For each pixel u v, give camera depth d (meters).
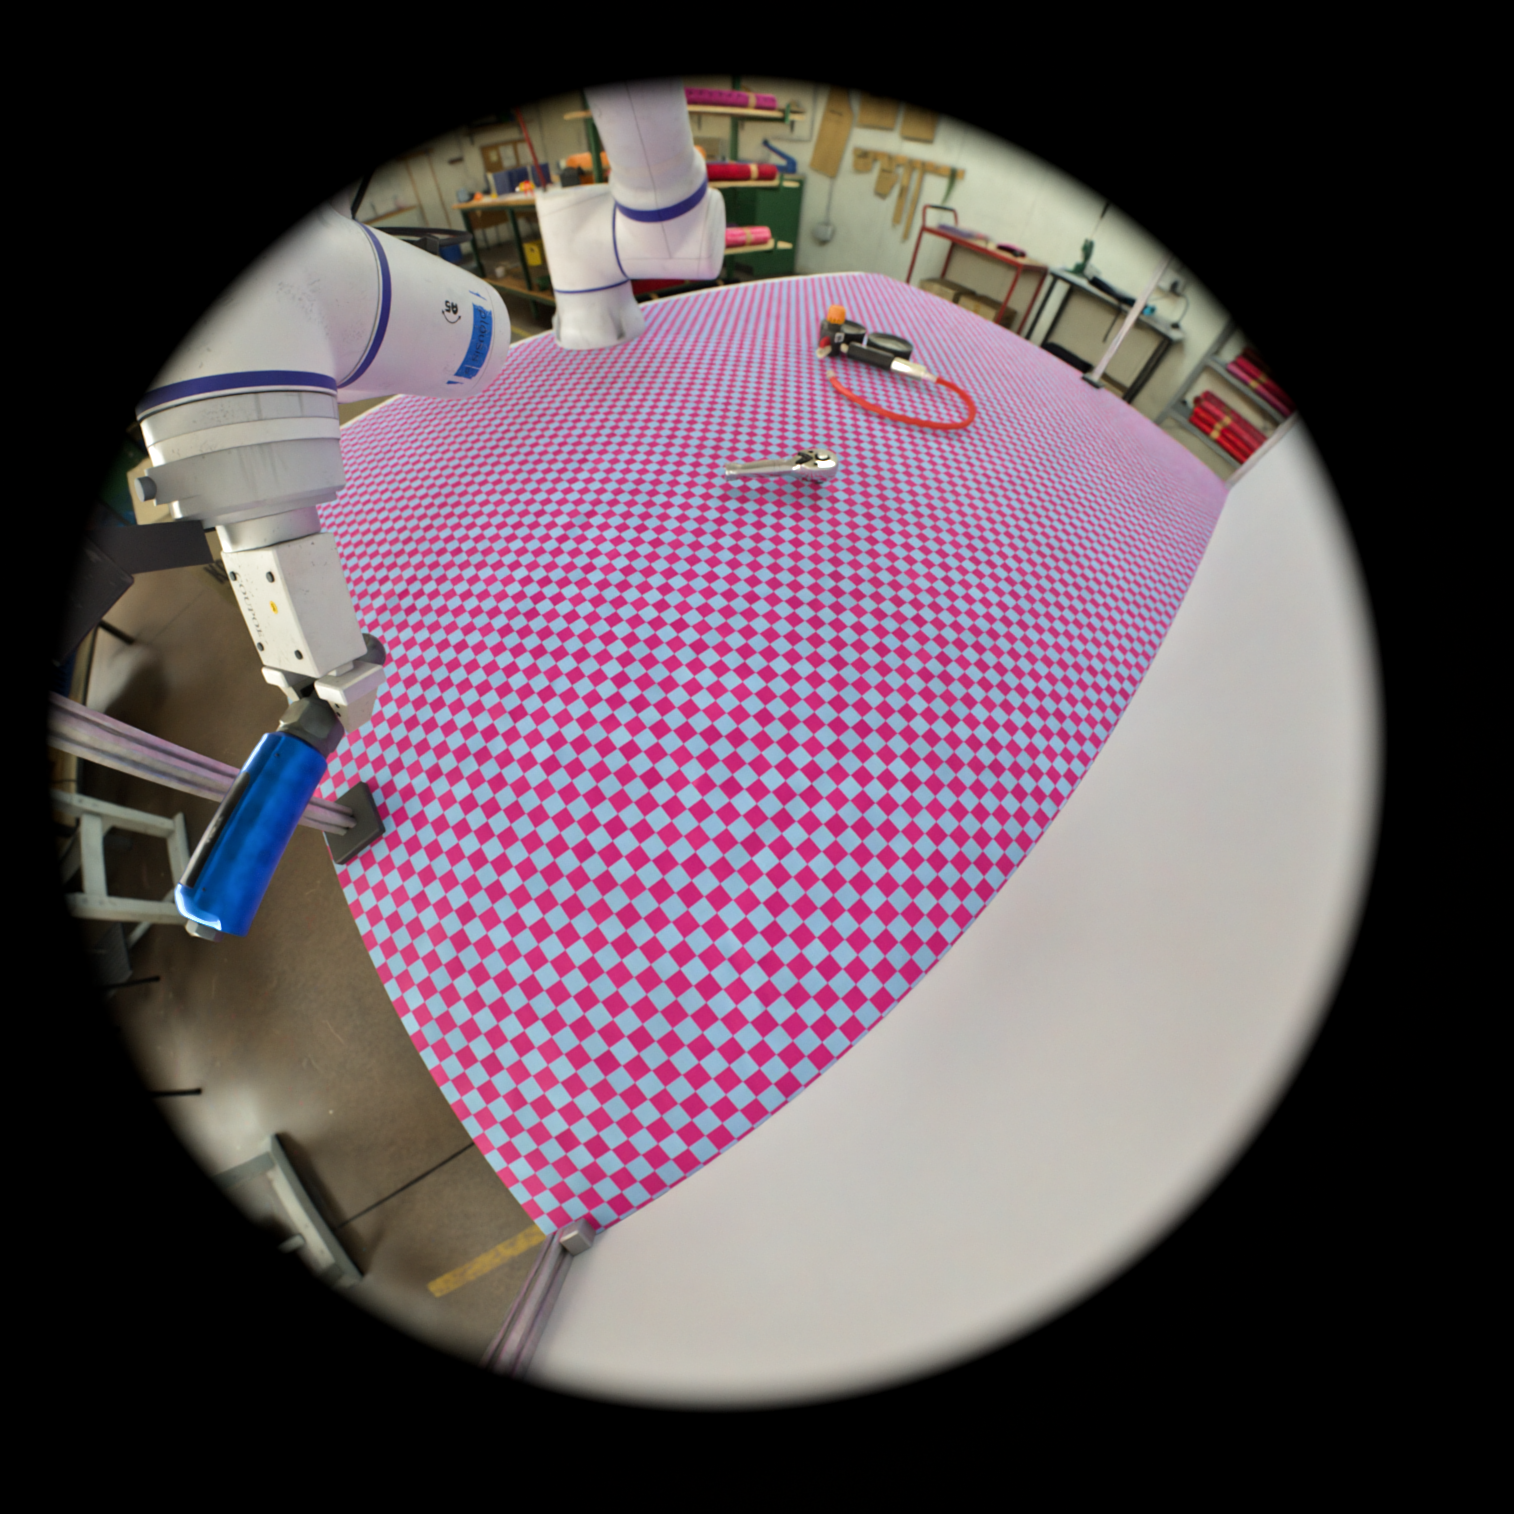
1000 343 0.805
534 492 0.500
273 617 0.174
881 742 0.377
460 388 0.246
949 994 0.255
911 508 0.499
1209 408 1.394
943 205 1.854
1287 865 0.105
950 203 1.813
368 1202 0.703
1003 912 0.293
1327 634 0.151
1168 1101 0.085
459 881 0.325
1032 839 0.344
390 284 0.139
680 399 0.591
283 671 0.207
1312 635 0.165
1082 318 1.826
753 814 0.351
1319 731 0.125
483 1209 0.738
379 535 0.479
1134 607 0.458
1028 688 0.403
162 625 1.427
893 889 0.329
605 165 1.288
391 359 0.173
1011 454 0.574
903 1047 0.239
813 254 2.825
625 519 0.478
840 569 0.453
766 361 0.655
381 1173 0.744
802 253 2.881
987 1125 0.137
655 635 0.415
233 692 1.272
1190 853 0.166
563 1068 0.275
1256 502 0.424
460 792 0.353
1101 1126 0.098
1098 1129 0.098
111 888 0.940
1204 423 1.464
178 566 0.118
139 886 0.960
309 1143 0.745
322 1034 0.873
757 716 0.384
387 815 0.343
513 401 0.602
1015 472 0.553
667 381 0.617
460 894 0.321
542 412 0.582
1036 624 0.436
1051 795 0.360
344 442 0.588
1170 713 0.296
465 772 0.360
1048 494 0.538
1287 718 0.154
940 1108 0.167
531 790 0.355
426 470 0.531
